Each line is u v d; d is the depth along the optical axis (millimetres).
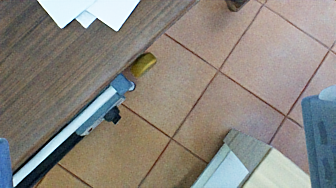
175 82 1352
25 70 530
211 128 1341
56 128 530
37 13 538
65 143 1317
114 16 532
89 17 537
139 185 1318
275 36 1378
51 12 527
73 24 538
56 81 530
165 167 1325
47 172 1296
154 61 608
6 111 524
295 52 1375
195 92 1351
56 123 527
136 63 599
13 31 535
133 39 539
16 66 530
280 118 1352
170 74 1354
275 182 576
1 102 525
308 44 1379
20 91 527
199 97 1352
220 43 1369
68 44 535
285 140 1346
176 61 1359
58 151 1314
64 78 531
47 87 529
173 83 1351
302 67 1371
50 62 532
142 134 1332
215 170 1180
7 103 525
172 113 1342
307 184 578
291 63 1371
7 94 527
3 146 66
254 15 1383
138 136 1331
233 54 1367
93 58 535
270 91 1360
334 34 1385
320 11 1392
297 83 1365
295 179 578
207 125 1342
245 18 1381
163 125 1337
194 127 1340
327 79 1370
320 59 1376
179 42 1366
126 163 1322
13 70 530
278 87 1362
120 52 537
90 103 1142
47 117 525
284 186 576
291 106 1359
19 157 521
